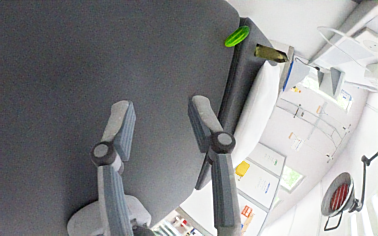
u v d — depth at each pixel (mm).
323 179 1725
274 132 2440
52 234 98
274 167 2056
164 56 149
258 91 355
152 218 356
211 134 68
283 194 2542
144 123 177
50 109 81
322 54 368
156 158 233
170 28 134
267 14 361
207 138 64
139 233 159
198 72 210
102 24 84
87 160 132
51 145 91
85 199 146
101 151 51
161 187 300
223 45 225
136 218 184
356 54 129
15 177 53
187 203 1403
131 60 122
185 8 132
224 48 232
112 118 68
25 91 55
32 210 71
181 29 145
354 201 163
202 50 192
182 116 232
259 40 317
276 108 2289
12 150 51
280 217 2631
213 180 58
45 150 87
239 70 304
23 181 63
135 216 178
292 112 2082
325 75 925
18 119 55
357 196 517
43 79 67
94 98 112
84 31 76
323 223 923
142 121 173
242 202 1463
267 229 2805
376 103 536
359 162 764
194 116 77
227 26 207
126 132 66
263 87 343
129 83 134
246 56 294
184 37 155
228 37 209
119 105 75
